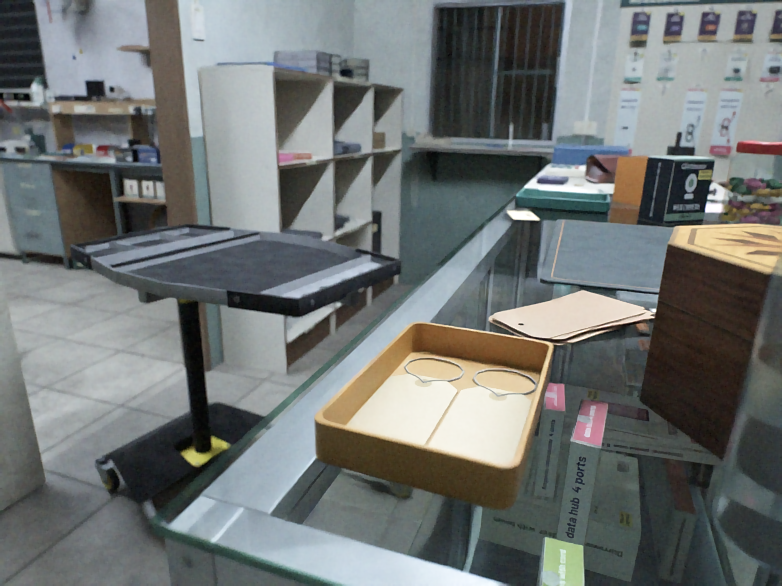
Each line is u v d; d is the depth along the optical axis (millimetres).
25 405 1543
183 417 1761
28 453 1570
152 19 1978
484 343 374
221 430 1741
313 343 2662
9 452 1514
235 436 1738
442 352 388
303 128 2558
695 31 2740
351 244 3205
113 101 3871
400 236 3639
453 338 381
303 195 2660
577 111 3052
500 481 230
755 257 270
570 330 426
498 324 449
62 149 4187
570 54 2981
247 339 2403
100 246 1485
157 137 4080
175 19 1951
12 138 4595
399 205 3553
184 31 2008
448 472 238
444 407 313
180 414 2050
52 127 4134
